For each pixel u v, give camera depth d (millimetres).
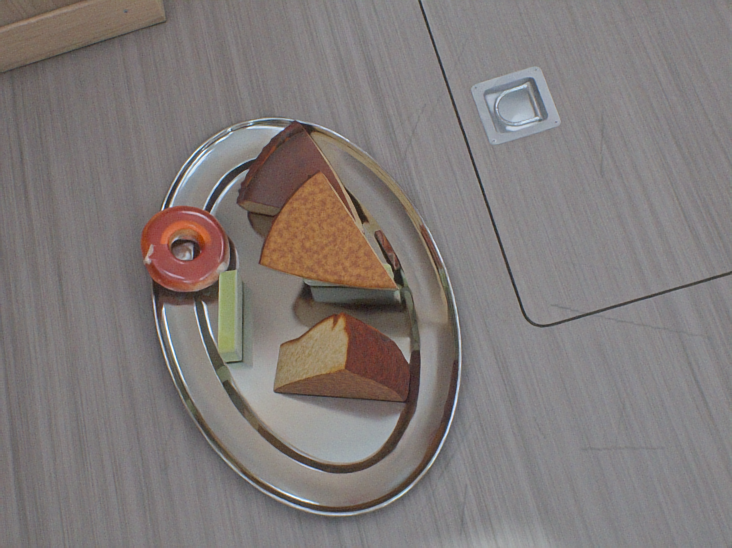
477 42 1122
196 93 1157
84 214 1121
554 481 934
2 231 1130
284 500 945
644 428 939
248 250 1072
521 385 972
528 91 1092
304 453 981
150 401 1027
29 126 1177
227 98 1148
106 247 1101
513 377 976
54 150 1159
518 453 949
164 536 973
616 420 945
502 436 957
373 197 1060
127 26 1191
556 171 1049
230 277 1027
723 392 939
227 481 983
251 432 988
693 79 1063
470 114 1090
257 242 1073
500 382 976
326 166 1025
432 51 1127
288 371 980
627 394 953
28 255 1113
